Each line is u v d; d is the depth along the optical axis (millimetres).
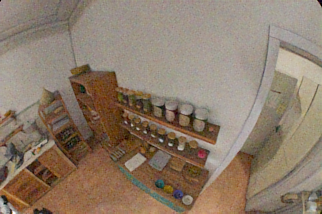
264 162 1094
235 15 293
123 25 669
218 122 631
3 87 506
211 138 553
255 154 1610
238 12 276
